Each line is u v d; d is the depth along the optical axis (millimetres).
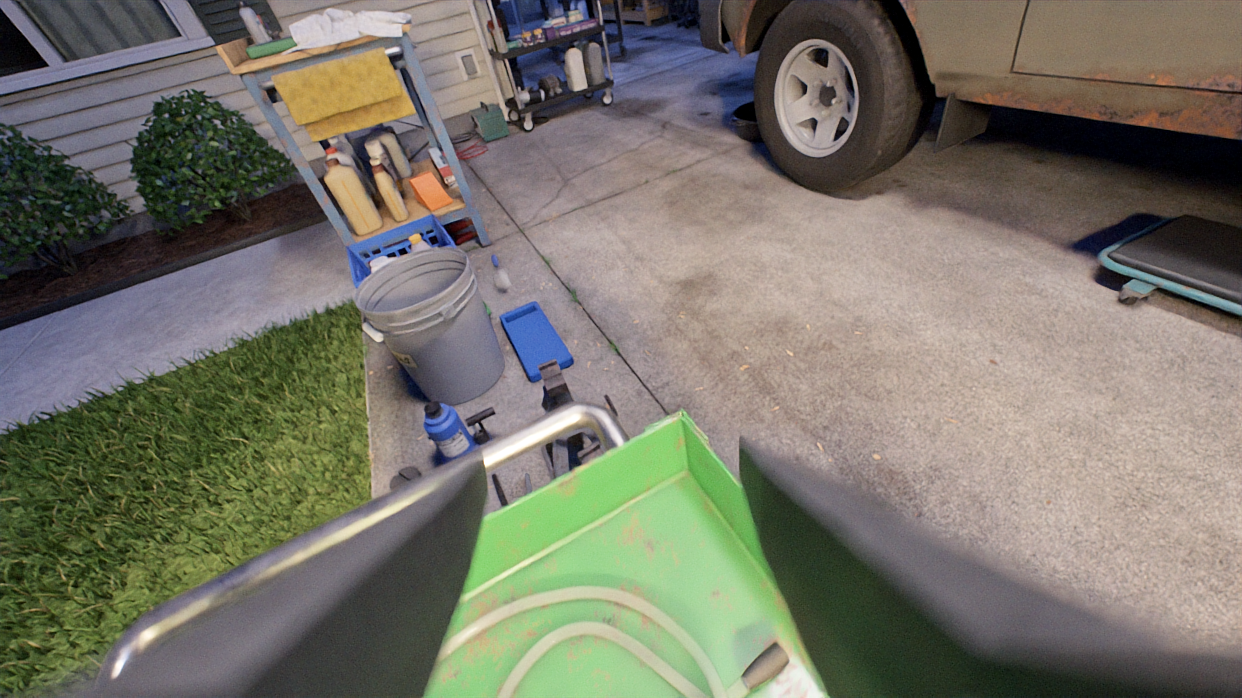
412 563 68
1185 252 1166
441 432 1081
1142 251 1196
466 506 85
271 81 1477
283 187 3381
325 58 1554
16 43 4787
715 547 347
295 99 1515
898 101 1484
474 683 309
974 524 868
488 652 322
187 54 2833
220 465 1311
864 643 57
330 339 1722
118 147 2910
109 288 2503
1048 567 797
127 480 1340
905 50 1446
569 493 345
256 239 2676
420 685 69
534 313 1587
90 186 2670
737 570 332
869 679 57
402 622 65
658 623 316
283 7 2908
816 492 70
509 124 3430
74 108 2749
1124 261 1195
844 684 62
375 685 60
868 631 56
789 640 295
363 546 63
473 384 1340
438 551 75
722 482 330
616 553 357
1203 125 953
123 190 3017
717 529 357
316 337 1785
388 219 2011
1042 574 791
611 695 291
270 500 1189
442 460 1186
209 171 2510
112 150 2904
